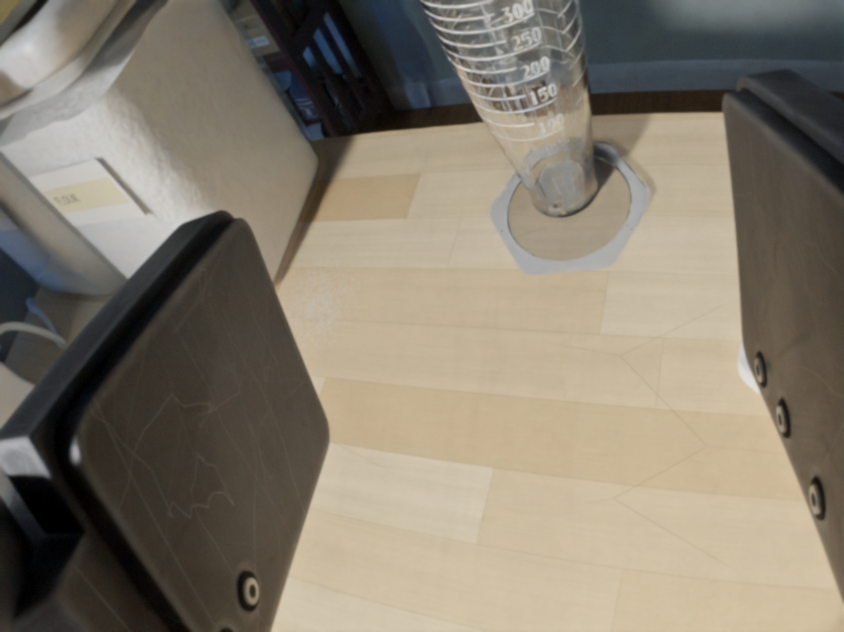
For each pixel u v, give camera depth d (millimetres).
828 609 241
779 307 55
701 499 291
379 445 373
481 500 334
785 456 283
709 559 276
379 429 378
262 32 1575
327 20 1827
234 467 61
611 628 278
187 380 56
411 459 361
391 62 1906
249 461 64
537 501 322
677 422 314
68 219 414
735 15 1423
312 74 1658
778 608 252
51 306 589
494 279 400
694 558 279
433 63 1867
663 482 302
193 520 53
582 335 358
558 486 322
